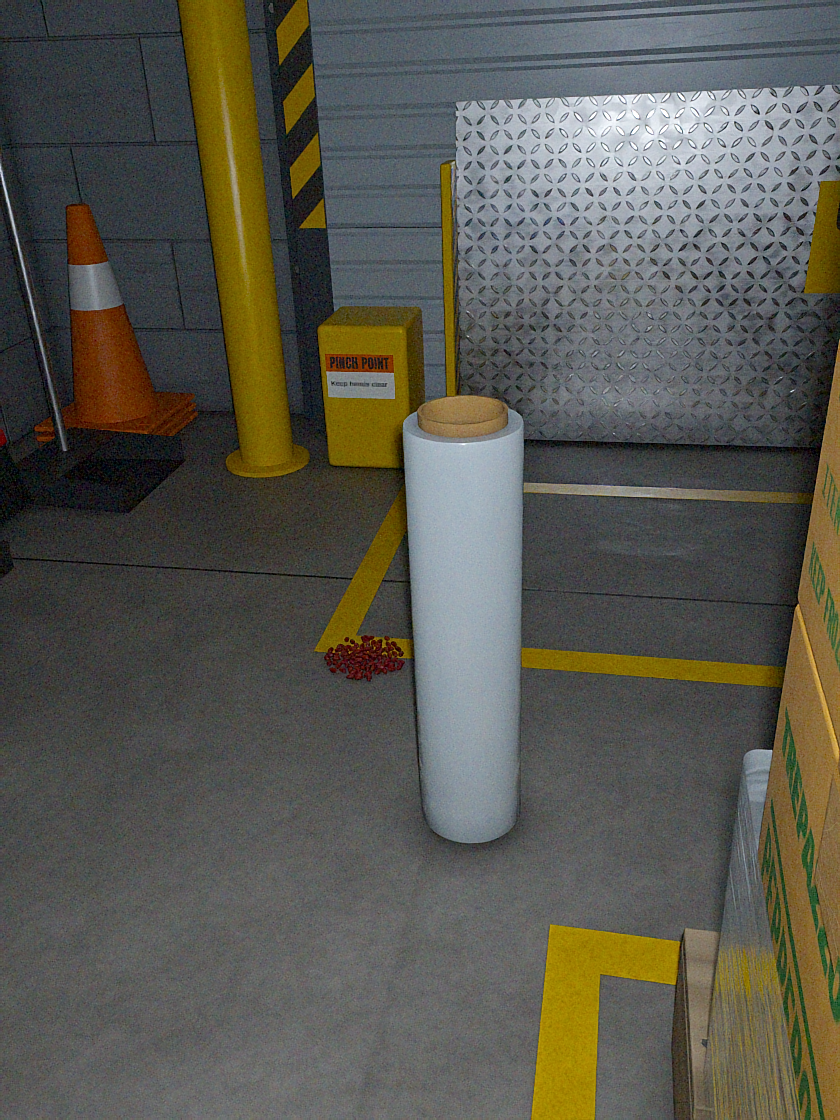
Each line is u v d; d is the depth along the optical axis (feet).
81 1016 2.986
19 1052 2.891
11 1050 2.898
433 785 3.443
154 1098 2.744
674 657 4.561
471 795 3.390
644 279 6.384
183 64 6.812
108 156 7.203
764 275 6.234
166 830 3.676
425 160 6.529
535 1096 2.697
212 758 4.040
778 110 5.822
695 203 6.121
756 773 3.827
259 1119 2.676
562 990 2.988
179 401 7.661
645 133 6.001
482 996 2.983
